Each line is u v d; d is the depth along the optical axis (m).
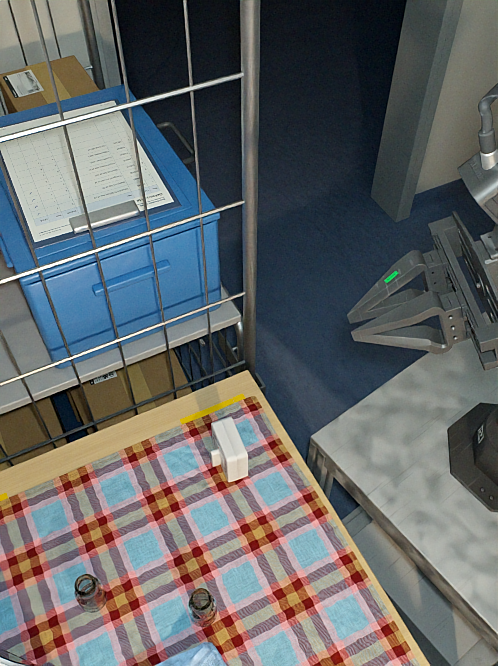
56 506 0.930
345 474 1.097
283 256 2.455
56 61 1.393
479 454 1.073
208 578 0.867
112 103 1.138
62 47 1.503
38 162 1.036
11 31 1.427
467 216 2.594
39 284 0.902
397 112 2.304
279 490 0.945
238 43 3.431
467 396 1.189
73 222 0.934
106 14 1.480
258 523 0.914
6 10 1.393
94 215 0.944
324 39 3.457
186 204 0.976
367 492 1.073
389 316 0.526
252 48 0.734
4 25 1.412
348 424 1.153
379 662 0.804
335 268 2.416
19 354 1.073
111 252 0.922
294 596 0.853
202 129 2.956
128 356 1.071
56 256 0.912
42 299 0.925
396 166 2.427
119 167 1.028
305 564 0.879
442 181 2.543
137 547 0.893
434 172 2.479
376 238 2.515
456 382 1.208
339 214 2.601
